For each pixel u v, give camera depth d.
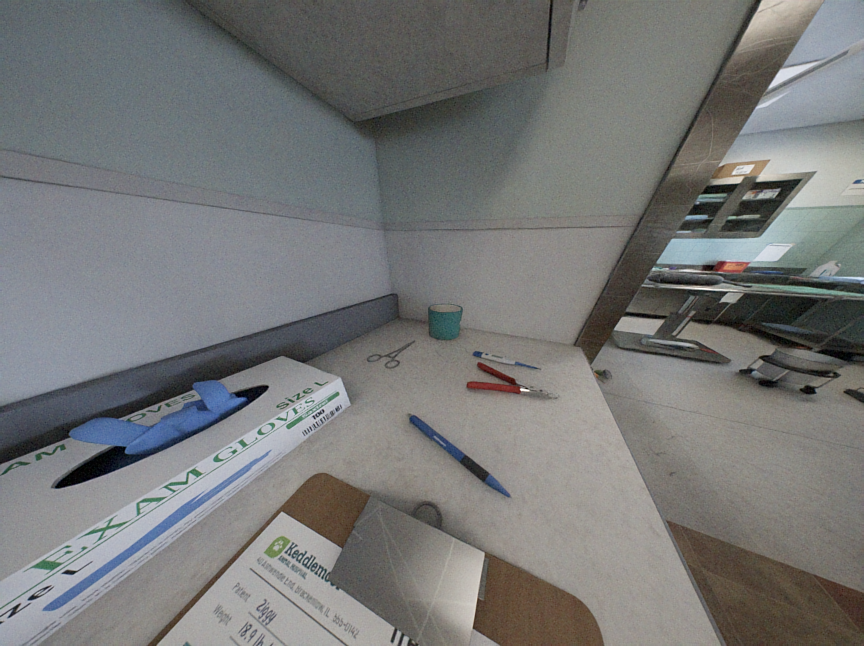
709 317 2.746
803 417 1.216
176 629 0.110
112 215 0.180
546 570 0.135
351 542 0.137
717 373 1.652
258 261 0.285
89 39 0.154
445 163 0.380
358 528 0.143
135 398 0.206
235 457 0.165
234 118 0.230
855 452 1.003
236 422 0.178
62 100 0.151
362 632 0.110
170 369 0.222
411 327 0.550
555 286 0.418
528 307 0.462
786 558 0.645
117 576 0.125
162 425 0.160
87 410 0.183
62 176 0.156
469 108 0.329
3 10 0.130
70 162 0.157
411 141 0.382
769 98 1.105
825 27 1.161
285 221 0.302
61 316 0.172
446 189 0.401
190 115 0.203
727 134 0.247
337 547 0.141
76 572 0.111
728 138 0.248
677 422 1.161
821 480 0.874
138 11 0.167
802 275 2.397
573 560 0.139
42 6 0.138
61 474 0.135
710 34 0.225
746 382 1.542
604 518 0.162
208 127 0.215
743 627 0.524
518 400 0.288
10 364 0.159
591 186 0.322
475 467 0.190
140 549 0.131
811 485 0.854
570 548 0.145
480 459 0.206
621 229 0.335
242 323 0.287
